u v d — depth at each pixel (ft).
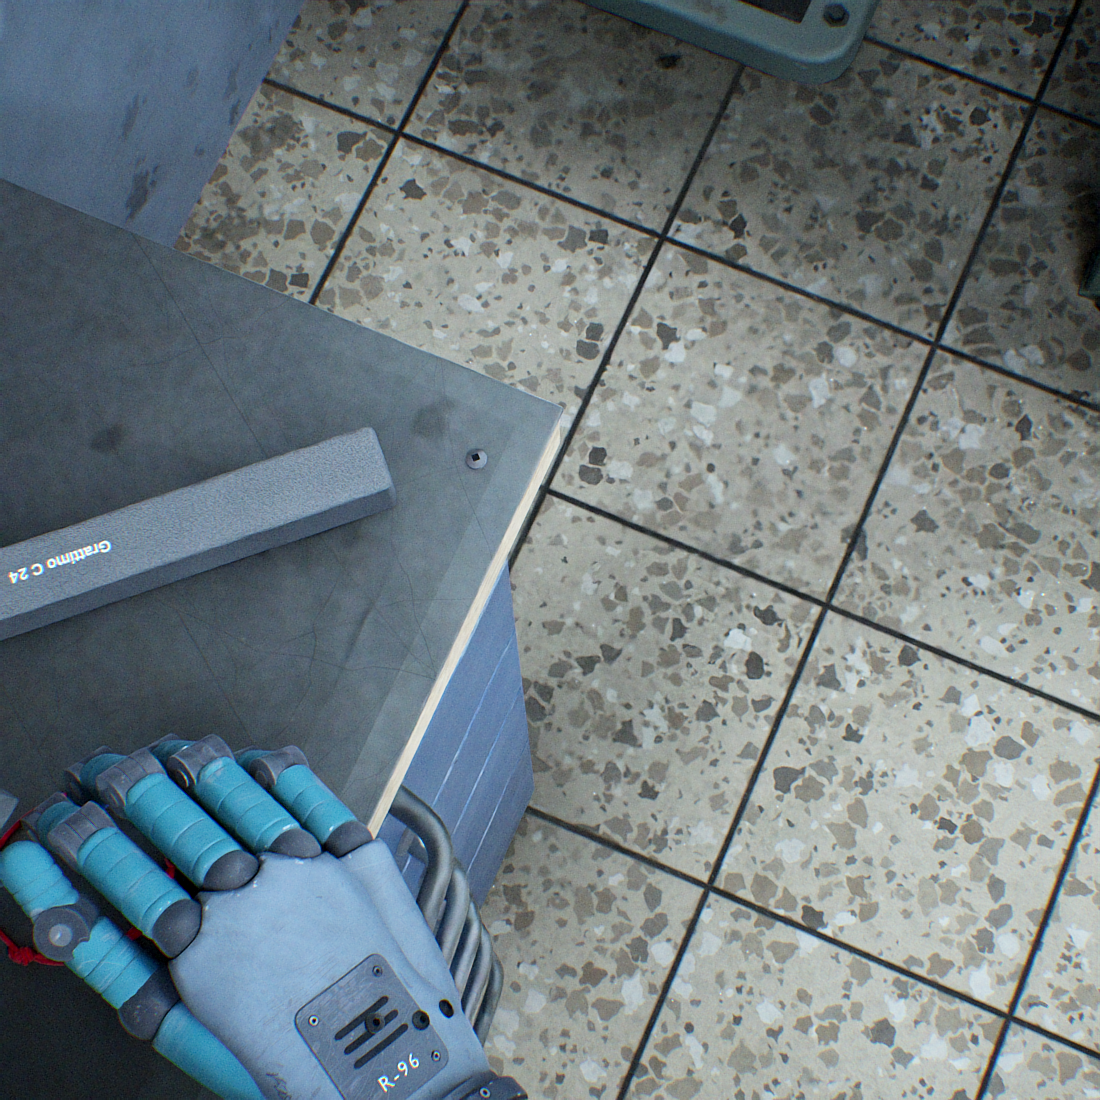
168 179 5.545
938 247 5.770
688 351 5.682
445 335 5.696
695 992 5.189
